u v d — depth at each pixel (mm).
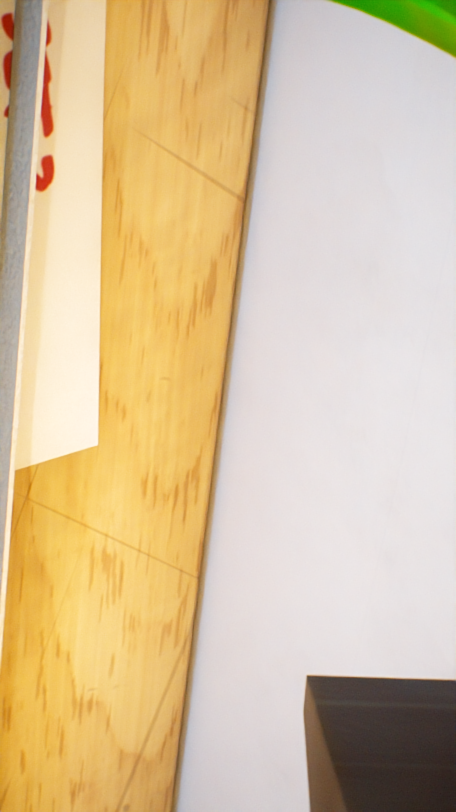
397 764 78
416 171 390
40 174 400
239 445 455
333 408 425
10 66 385
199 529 466
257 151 429
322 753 81
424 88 384
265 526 453
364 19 394
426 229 391
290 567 449
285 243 428
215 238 431
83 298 418
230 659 475
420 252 394
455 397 394
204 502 463
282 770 466
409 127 390
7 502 419
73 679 466
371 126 398
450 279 389
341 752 79
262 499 452
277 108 421
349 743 80
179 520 462
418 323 398
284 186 424
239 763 480
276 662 460
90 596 457
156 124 410
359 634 433
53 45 388
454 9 79
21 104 384
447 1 79
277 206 427
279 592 454
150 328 432
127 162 410
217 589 474
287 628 454
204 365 445
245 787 480
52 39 388
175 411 446
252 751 475
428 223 391
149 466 450
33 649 455
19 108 385
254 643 466
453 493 400
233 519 463
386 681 90
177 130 413
